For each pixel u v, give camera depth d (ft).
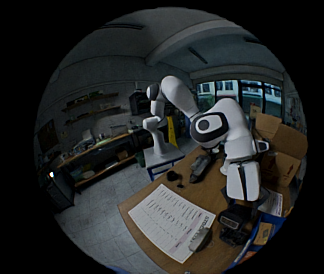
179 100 0.993
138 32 1.678
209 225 0.574
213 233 0.474
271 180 0.647
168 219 0.724
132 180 4.327
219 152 1.881
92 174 3.744
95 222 1.630
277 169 0.551
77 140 3.633
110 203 2.804
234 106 0.532
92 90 3.528
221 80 8.362
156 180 1.346
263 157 0.757
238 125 0.508
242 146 0.471
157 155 2.683
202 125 0.644
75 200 2.185
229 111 0.553
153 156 2.652
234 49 2.592
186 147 7.443
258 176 0.370
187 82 10.582
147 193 1.107
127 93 5.632
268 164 0.696
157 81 7.230
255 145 0.422
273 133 1.071
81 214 1.612
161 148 2.620
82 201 2.371
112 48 2.345
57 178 1.444
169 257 0.295
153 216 0.765
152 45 3.533
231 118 0.539
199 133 0.651
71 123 3.011
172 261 0.248
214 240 0.398
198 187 1.110
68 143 3.048
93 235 0.972
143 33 1.908
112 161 5.284
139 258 0.787
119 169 5.357
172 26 1.519
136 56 4.617
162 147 2.628
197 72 9.423
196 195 0.992
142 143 7.992
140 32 1.730
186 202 0.910
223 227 0.502
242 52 2.428
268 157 0.686
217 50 3.705
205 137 0.635
